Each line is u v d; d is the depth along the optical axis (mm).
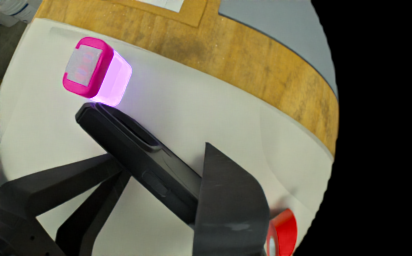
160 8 219
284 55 158
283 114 135
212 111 164
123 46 204
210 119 164
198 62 201
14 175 245
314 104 134
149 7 225
